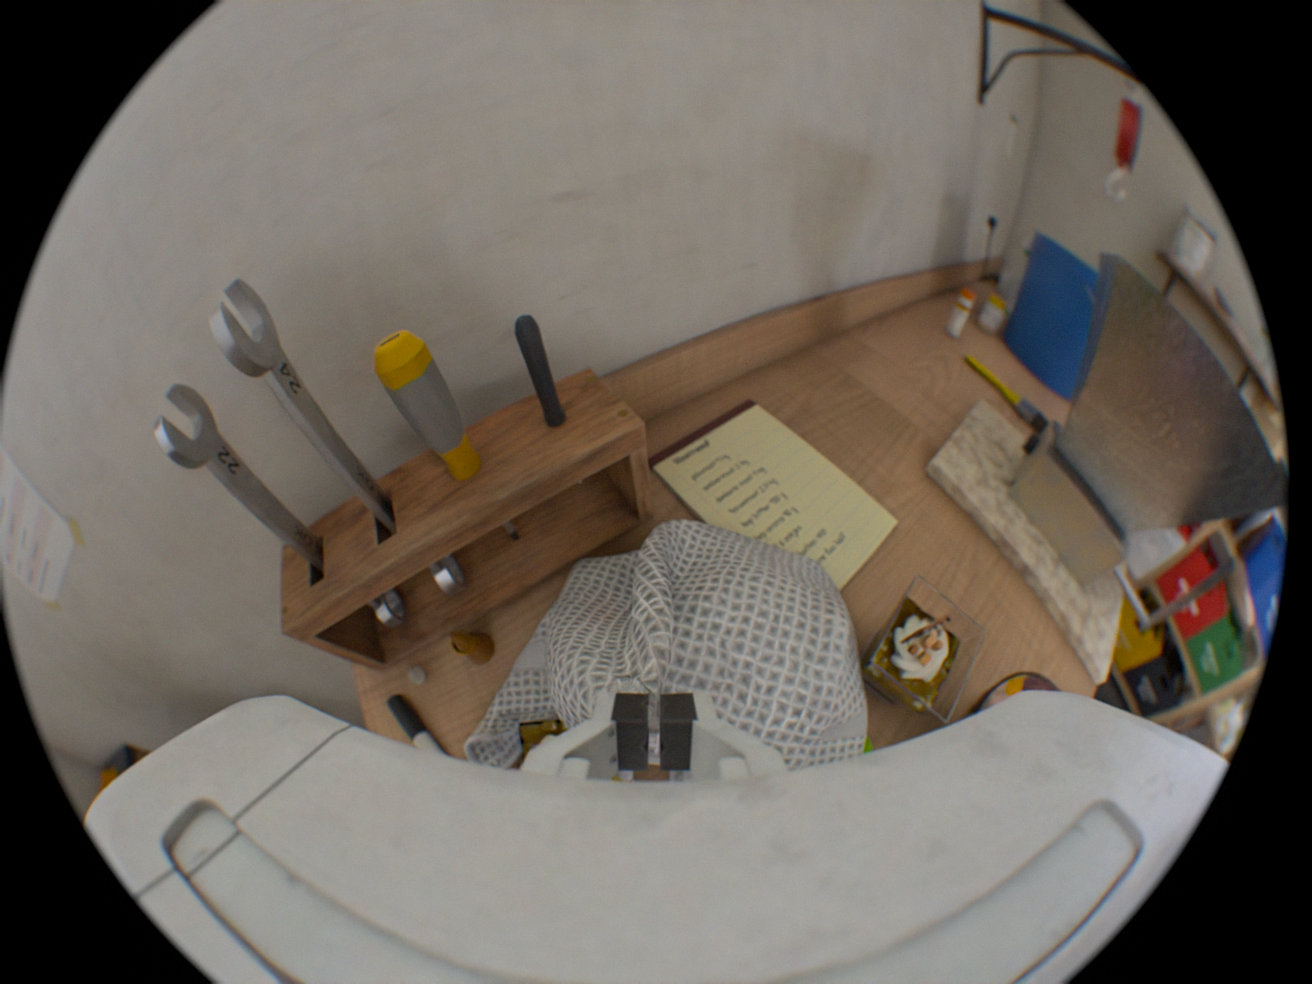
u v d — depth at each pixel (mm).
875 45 136
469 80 107
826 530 297
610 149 188
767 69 162
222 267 91
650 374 351
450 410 182
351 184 118
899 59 151
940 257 544
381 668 250
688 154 214
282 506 167
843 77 176
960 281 654
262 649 281
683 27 117
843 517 302
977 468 304
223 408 142
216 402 135
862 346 469
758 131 215
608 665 130
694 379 392
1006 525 260
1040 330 375
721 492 329
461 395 274
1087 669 158
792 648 164
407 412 162
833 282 426
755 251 325
